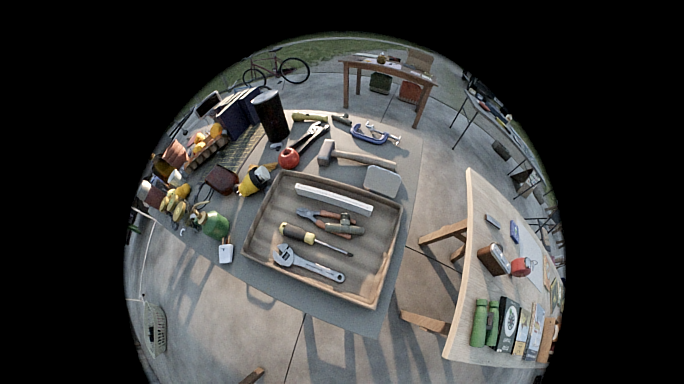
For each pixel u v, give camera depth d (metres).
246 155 0.476
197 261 1.189
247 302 1.143
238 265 0.416
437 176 1.319
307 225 0.427
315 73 1.753
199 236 0.431
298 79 1.708
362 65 0.809
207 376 1.023
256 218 0.398
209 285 1.158
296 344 1.106
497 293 0.406
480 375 1.036
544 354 0.288
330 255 0.416
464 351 0.381
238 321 1.120
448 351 0.388
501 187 1.359
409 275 1.179
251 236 0.403
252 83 1.845
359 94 1.551
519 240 0.437
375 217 0.431
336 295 0.368
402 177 0.458
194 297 1.138
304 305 0.403
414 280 1.174
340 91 1.567
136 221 1.343
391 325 1.128
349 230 0.398
